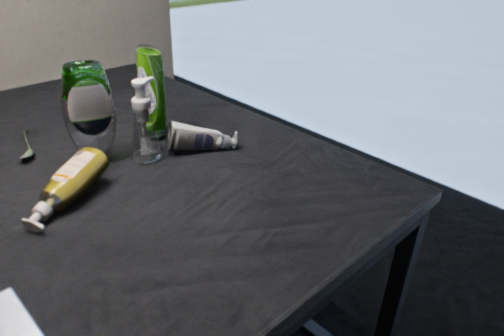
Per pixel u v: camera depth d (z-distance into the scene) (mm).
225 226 840
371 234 830
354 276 817
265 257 765
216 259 757
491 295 1907
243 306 666
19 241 786
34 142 1133
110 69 1700
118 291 687
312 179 1004
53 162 1043
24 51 1509
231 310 659
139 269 731
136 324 631
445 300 1875
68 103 937
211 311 656
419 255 2129
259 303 672
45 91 1467
